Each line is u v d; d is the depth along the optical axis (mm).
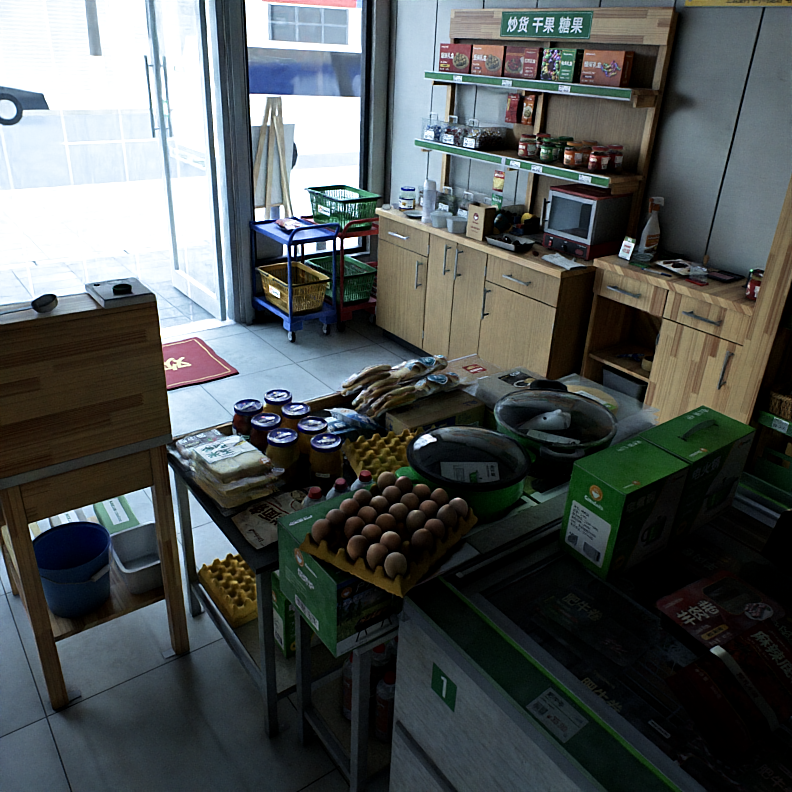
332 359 4351
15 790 1821
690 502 1509
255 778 1877
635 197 3412
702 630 1253
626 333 3645
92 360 1699
